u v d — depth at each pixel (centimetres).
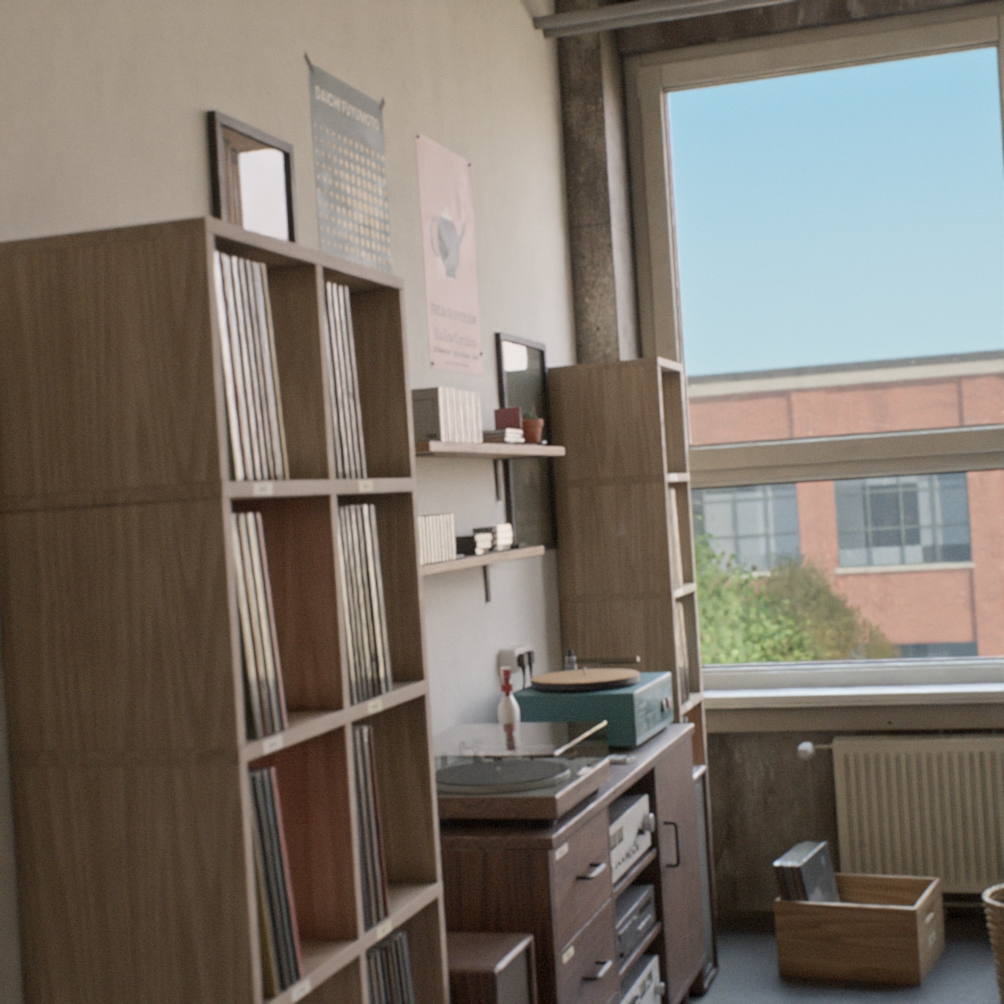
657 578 489.8
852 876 503.4
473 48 451.0
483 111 456.4
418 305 396.0
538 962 314.3
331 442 250.1
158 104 278.2
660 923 405.9
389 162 382.9
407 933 284.7
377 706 261.0
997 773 514.5
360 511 261.4
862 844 528.6
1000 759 514.1
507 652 439.3
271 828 223.4
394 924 262.5
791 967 476.0
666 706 443.1
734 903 554.3
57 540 222.5
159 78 279.1
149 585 218.3
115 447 219.4
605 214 534.9
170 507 217.0
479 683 423.0
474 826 328.1
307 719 240.0
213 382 214.7
